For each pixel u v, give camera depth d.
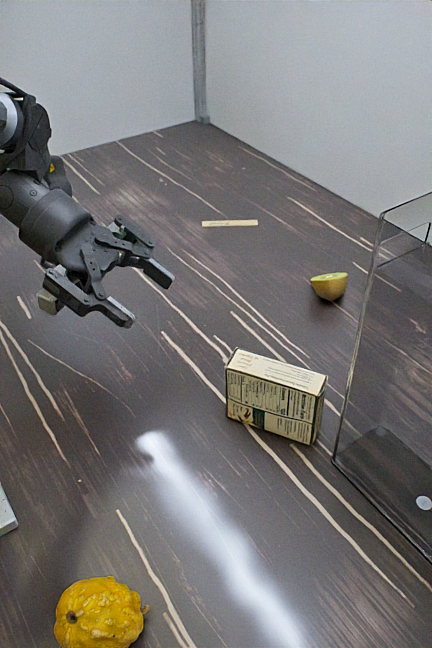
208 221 1.015
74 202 0.631
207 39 1.253
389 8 0.840
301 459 0.628
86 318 0.816
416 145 0.893
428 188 0.905
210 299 0.847
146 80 1.260
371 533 0.560
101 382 0.720
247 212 1.042
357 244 0.957
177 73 1.293
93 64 1.173
